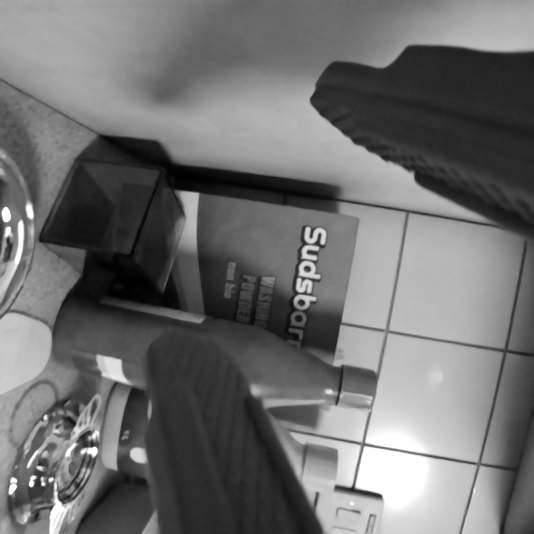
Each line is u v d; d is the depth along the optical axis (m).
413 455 0.454
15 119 0.221
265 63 0.148
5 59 0.176
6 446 0.257
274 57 0.142
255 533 0.063
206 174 0.441
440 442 0.449
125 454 0.396
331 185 0.385
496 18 0.096
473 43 0.109
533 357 0.433
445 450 0.448
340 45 0.126
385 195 0.386
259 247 0.353
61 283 0.298
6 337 0.242
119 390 0.412
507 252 0.435
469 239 0.441
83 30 0.139
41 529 0.312
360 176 0.321
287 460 0.081
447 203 0.366
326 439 0.468
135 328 0.287
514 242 0.434
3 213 0.207
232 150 0.305
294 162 0.313
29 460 0.276
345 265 0.344
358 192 0.397
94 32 0.140
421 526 0.453
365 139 0.083
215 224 0.358
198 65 0.159
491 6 0.092
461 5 0.094
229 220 0.356
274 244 0.351
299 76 0.155
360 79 0.068
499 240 0.436
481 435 0.442
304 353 0.299
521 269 0.435
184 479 0.067
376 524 0.451
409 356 0.453
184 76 0.173
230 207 0.355
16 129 0.224
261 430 0.088
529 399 0.434
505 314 0.436
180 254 0.363
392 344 0.455
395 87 0.059
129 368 0.281
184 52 0.148
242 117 0.220
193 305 0.364
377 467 0.460
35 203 0.253
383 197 0.399
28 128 0.233
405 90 0.057
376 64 0.134
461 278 0.443
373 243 0.456
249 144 0.279
